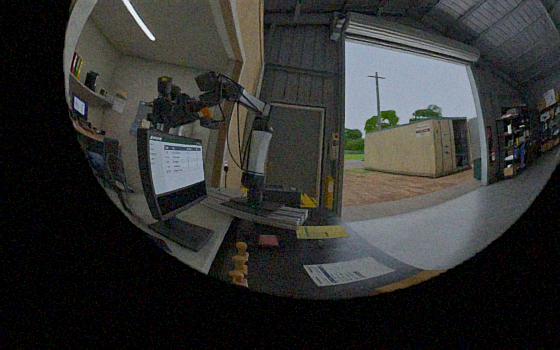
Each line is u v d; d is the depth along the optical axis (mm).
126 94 2112
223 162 956
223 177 986
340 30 3411
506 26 3696
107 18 1431
